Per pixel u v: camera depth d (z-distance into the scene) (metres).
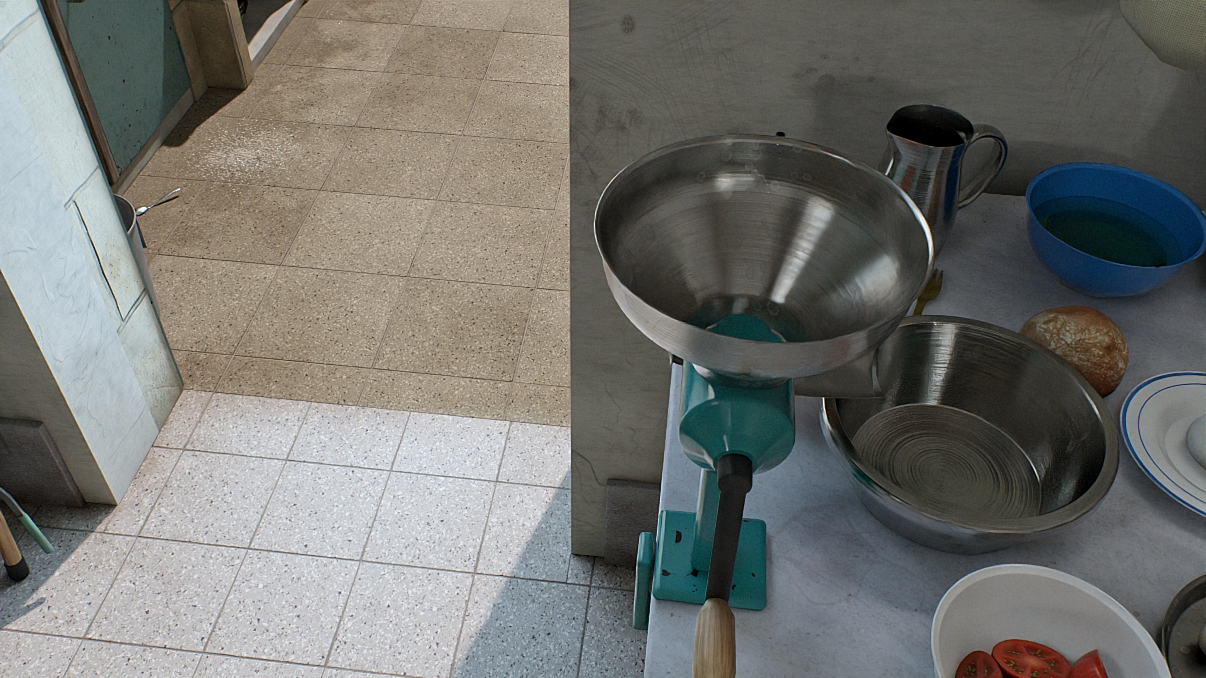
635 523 1.756
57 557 1.840
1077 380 0.880
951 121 1.077
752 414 0.643
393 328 2.285
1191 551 0.859
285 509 1.926
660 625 0.800
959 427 0.948
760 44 1.150
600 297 1.435
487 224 2.562
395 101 2.970
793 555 0.848
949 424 0.951
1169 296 1.093
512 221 2.573
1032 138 1.192
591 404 1.587
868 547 0.856
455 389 2.155
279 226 2.540
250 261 2.442
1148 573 0.842
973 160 1.220
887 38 1.128
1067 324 0.969
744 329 0.688
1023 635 0.781
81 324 1.752
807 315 0.673
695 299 0.684
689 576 0.818
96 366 1.809
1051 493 0.878
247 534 1.884
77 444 1.809
